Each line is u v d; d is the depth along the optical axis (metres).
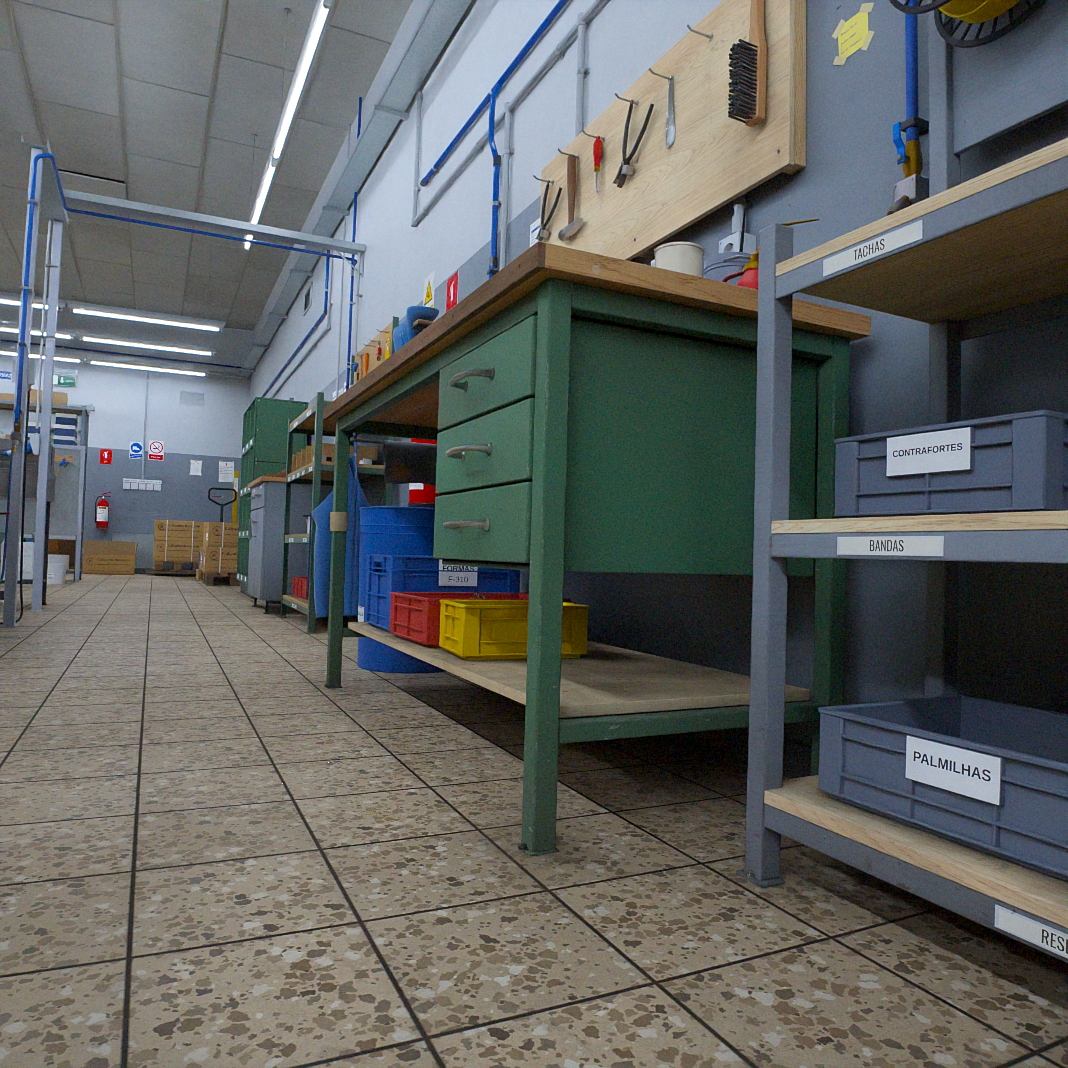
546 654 1.185
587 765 1.688
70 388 10.795
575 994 0.796
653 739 1.950
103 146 6.347
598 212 2.355
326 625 4.577
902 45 1.450
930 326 1.295
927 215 0.887
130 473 11.110
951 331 1.270
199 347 9.713
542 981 0.819
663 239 2.058
